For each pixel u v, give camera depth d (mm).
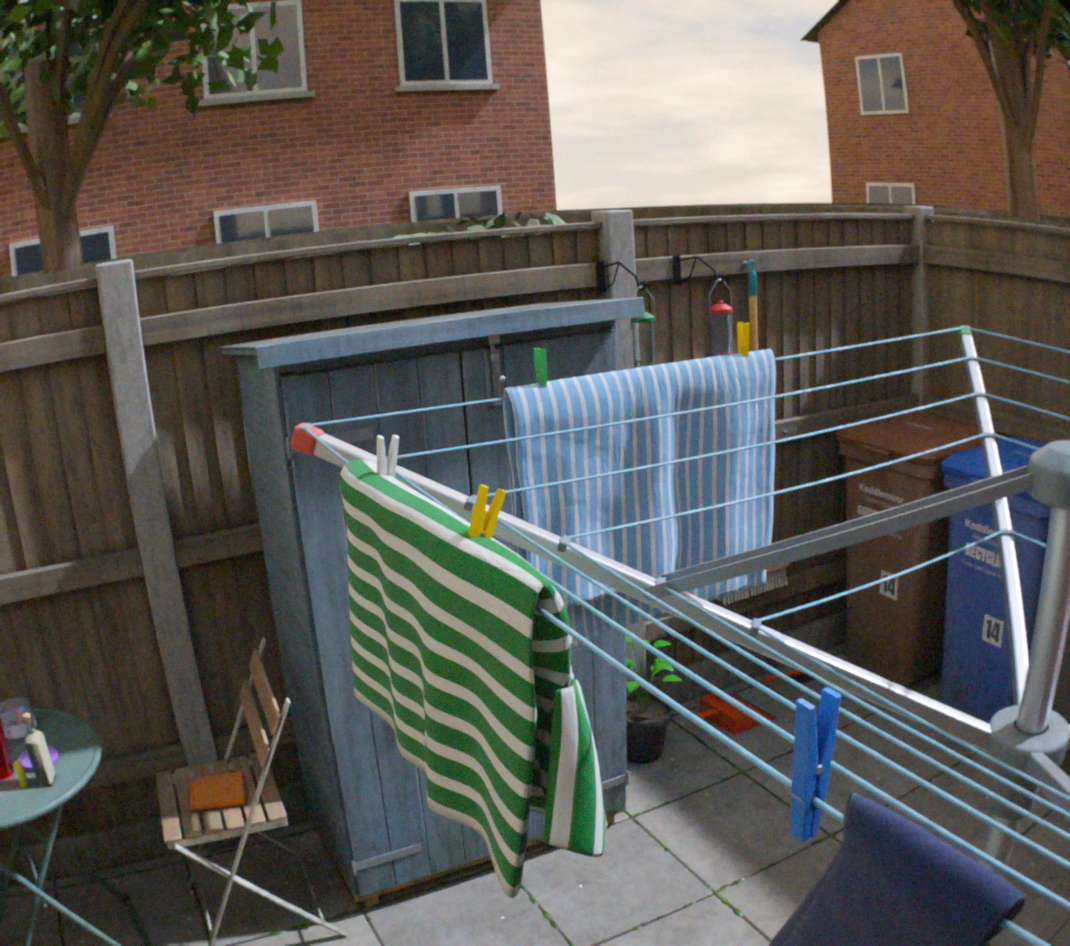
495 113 11178
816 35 15991
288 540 2316
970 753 2971
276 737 2229
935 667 3466
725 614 1025
